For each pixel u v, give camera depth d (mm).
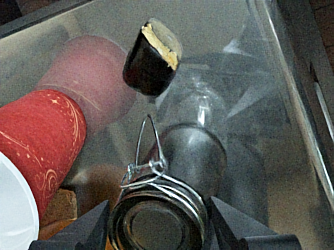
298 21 639
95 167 365
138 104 338
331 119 639
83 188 374
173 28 314
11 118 296
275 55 300
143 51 298
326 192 315
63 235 243
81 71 345
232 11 299
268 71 303
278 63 300
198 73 317
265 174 323
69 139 320
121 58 332
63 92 354
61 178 308
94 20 330
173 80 324
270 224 333
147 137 343
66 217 379
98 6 326
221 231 256
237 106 316
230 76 311
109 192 367
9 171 349
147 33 308
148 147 345
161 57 295
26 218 309
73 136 328
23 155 270
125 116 344
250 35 300
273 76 303
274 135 313
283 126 310
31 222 299
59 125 316
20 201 329
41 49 350
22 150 272
